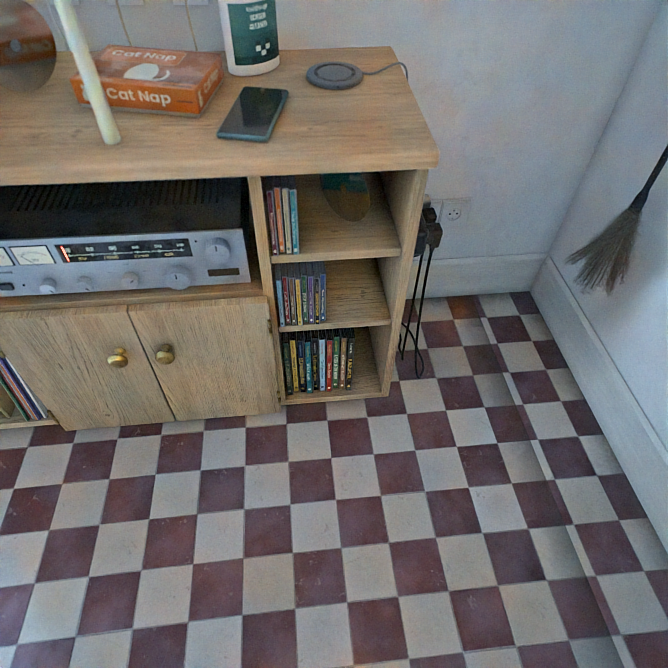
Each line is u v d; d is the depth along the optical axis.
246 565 0.995
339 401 1.250
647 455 1.058
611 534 1.048
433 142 0.681
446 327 1.419
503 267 1.432
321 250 0.830
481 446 1.174
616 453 1.160
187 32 0.910
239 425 1.201
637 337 1.084
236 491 1.093
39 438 1.172
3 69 0.714
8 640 0.910
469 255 1.403
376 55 0.874
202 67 0.732
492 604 0.957
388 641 0.914
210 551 1.011
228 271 0.831
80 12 0.872
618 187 1.113
